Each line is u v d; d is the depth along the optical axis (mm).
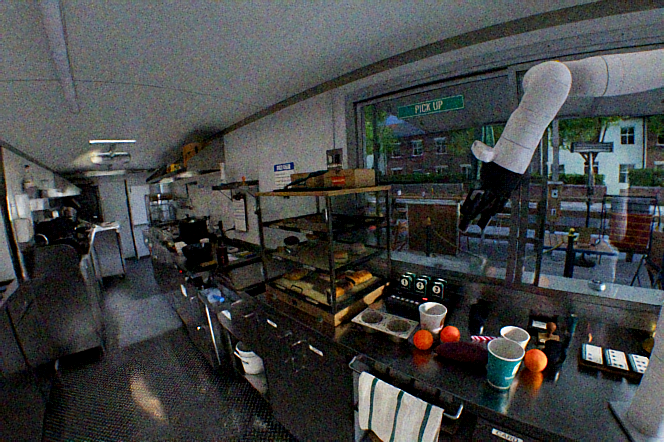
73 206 3275
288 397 1135
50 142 1739
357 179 1009
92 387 1480
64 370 1596
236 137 2084
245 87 1364
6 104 877
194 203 3128
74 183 3663
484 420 492
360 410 707
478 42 787
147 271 4257
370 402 682
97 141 2086
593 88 316
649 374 324
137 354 1946
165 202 4444
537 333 721
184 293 1862
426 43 909
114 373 1669
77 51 716
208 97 1467
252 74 1207
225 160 2291
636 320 570
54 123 1354
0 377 762
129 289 3413
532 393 498
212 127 2164
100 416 1246
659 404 292
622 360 490
